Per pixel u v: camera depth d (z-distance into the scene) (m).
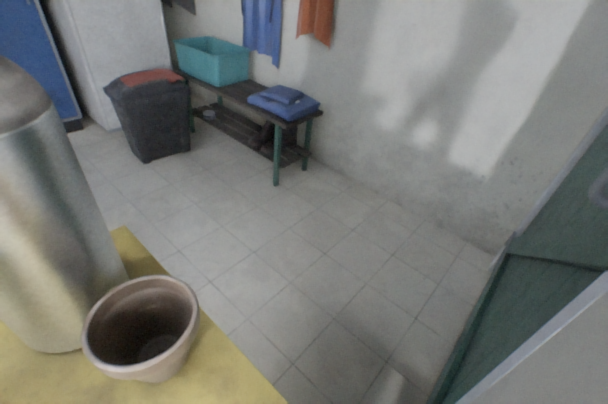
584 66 1.109
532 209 1.320
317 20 1.656
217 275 1.381
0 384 0.355
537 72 1.202
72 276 0.329
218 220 1.655
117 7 1.912
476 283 1.490
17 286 0.299
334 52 1.755
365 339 1.215
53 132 0.274
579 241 0.498
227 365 0.395
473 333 0.992
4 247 0.271
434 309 1.353
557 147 1.261
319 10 1.626
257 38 2.053
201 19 2.406
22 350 0.385
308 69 1.927
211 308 1.254
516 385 0.377
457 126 1.484
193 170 1.992
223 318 1.226
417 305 1.360
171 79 1.821
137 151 1.943
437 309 1.354
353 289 1.393
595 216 0.566
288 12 1.846
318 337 1.203
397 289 1.417
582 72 1.119
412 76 1.524
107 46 1.971
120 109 1.763
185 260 1.428
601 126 1.051
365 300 1.354
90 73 1.972
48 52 1.882
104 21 1.897
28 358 0.379
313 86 1.958
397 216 1.829
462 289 1.453
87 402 0.350
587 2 1.039
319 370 1.107
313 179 2.044
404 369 1.139
